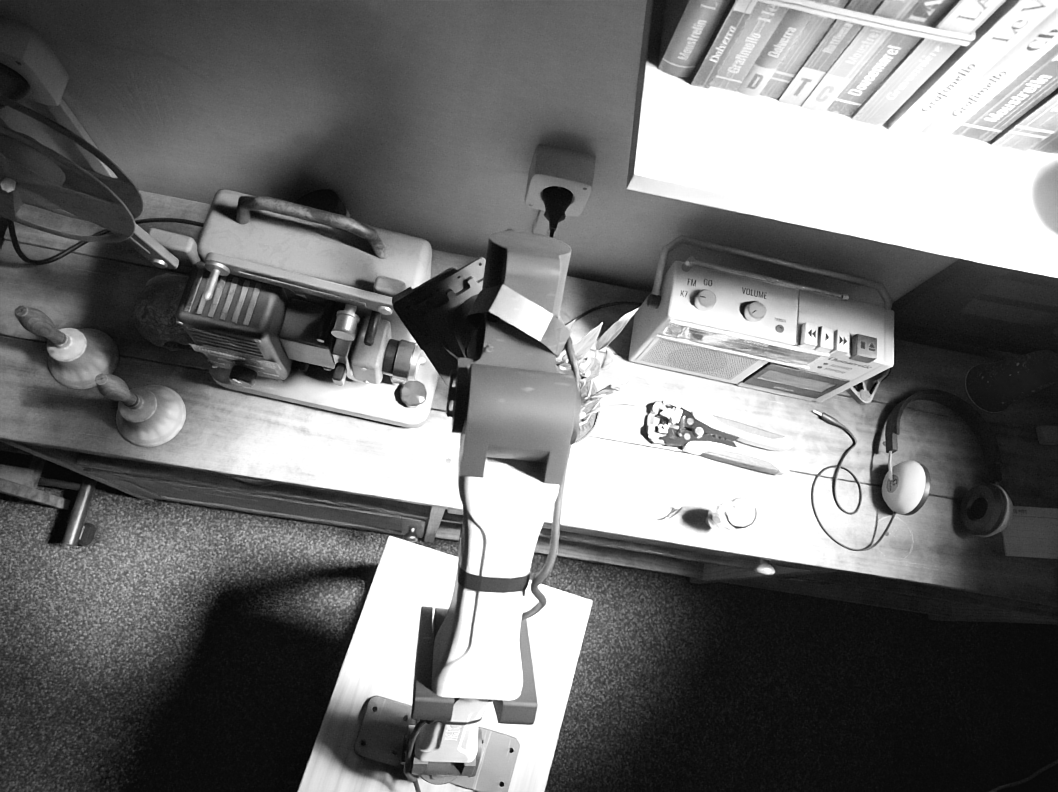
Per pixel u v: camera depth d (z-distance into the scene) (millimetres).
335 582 1579
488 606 483
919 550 1034
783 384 1017
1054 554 1063
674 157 487
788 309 905
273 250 756
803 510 1023
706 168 488
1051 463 1108
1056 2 420
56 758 1414
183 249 730
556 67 698
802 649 1701
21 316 773
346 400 917
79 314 940
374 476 942
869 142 517
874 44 456
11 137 549
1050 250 514
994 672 1760
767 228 910
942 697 1722
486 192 916
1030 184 528
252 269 714
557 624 966
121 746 1434
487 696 513
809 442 1054
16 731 1417
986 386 1091
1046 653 1794
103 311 946
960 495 1069
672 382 1046
